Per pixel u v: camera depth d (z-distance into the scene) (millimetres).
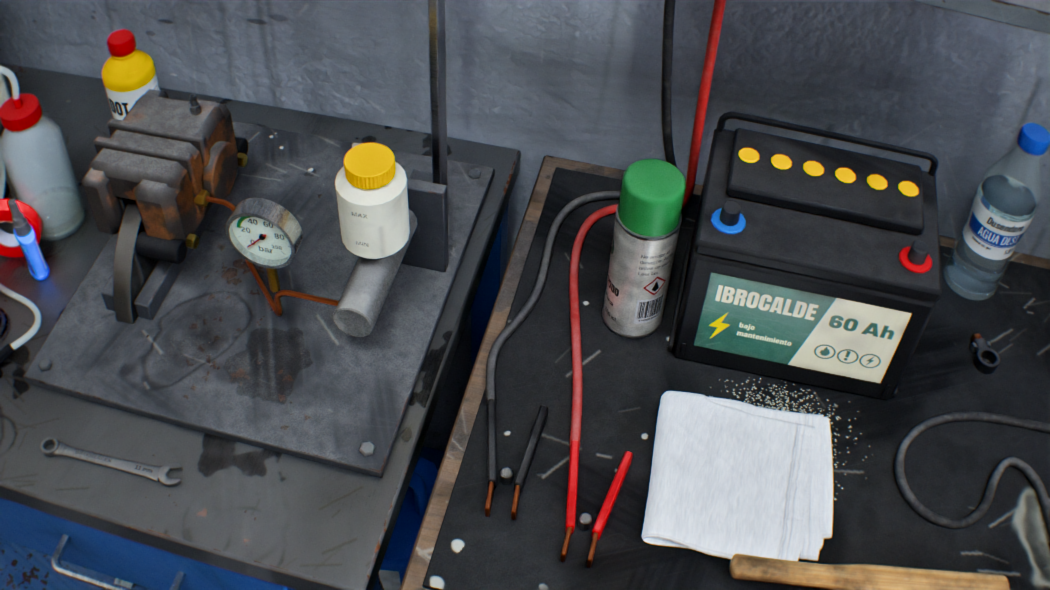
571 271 1195
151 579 1080
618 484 1006
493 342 1142
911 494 1018
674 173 1025
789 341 1069
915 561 979
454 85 1303
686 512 984
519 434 1060
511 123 1327
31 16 1367
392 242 1030
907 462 1055
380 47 1284
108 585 1022
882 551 986
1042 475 1047
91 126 1347
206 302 1143
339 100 1361
